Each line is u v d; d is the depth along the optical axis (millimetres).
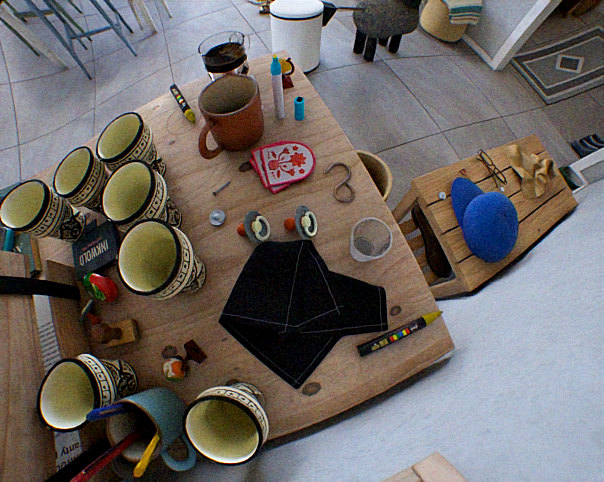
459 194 707
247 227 353
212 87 346
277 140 421
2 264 235
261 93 446
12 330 221
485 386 225
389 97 1356
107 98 1357
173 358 322
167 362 312
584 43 1679
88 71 1435
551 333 222
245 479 237
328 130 428
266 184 395
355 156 418
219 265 372
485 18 1367
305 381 339
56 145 1266
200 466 300
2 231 345
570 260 373
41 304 327
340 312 357
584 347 172
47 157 1243
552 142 1384
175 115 433
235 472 261
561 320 230
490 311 456
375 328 356
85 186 286
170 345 343
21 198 283
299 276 360
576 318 213
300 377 338
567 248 445
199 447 215
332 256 379
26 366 219
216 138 382
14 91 1374
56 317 280
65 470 212
